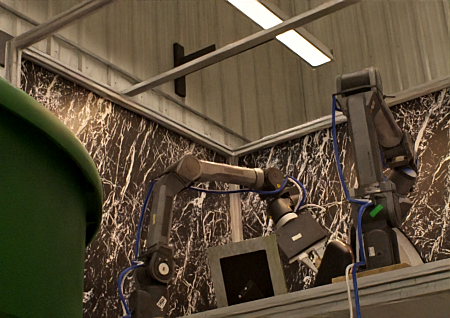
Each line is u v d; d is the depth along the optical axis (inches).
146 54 195.13
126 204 101.50
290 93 253.11
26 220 18.28
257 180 84.08
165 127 112.70
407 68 241.25
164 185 76.70
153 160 108.50
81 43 174.81
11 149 18.15
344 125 114.10
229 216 119.84
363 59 251.40
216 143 120.40
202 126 207.20
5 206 17.58
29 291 17.98
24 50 92.46
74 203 21.43
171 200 76.45
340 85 65.52
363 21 255.32
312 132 116.85
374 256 58.48
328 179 113.14
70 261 20.68
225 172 81.69
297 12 272.32
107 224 97.62
